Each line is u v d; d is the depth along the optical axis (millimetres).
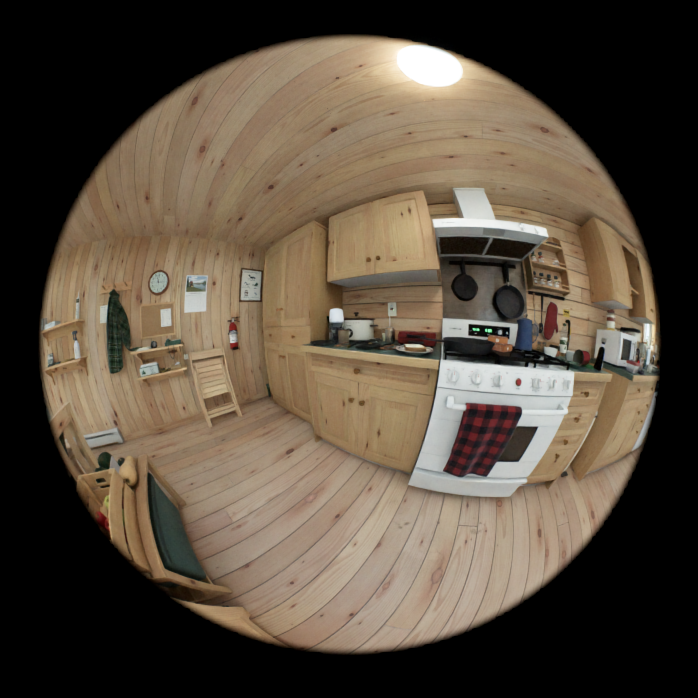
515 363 485
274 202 887
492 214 525
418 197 709
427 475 587
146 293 584
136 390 498
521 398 353
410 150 385
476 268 849
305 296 1224
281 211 1043
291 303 1338
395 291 1261
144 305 584
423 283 1119
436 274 882
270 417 1553
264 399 1961
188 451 672
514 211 472
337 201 1006
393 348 870
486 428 393
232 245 1368
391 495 669
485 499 395
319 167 582
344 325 1226
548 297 484
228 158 266
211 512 296
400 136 291
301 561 205
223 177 400
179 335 1011
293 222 1277
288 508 542
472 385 489
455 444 473
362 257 1043
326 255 1293
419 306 1170
